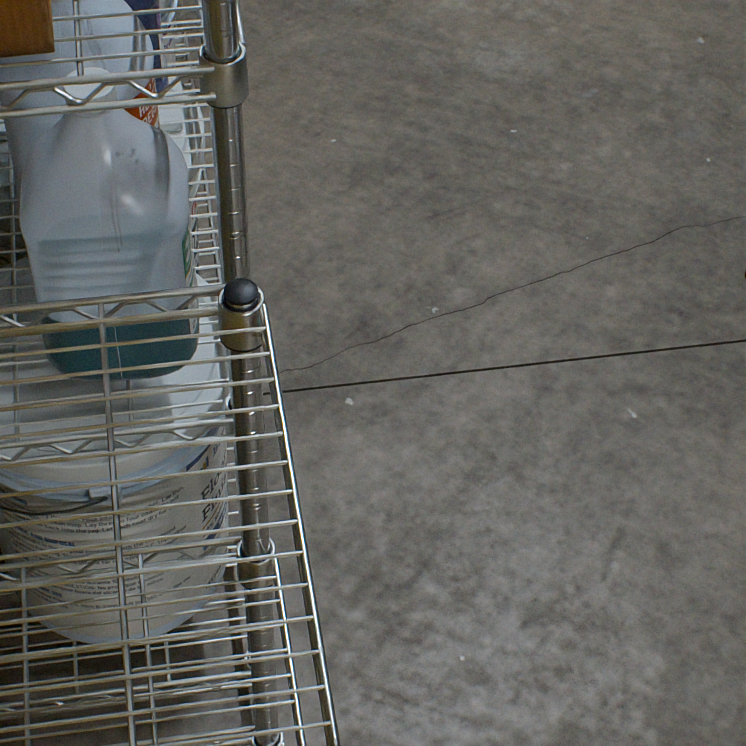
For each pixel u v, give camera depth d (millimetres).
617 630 2044
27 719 1337
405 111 2709
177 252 1399
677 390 2313
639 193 2587
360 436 2243
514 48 2829
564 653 2020
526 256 2486
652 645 2031
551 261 2480
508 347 2360
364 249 2488
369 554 2113
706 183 2607
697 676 2003
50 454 1556
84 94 1311
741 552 2128
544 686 1989
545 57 2814
